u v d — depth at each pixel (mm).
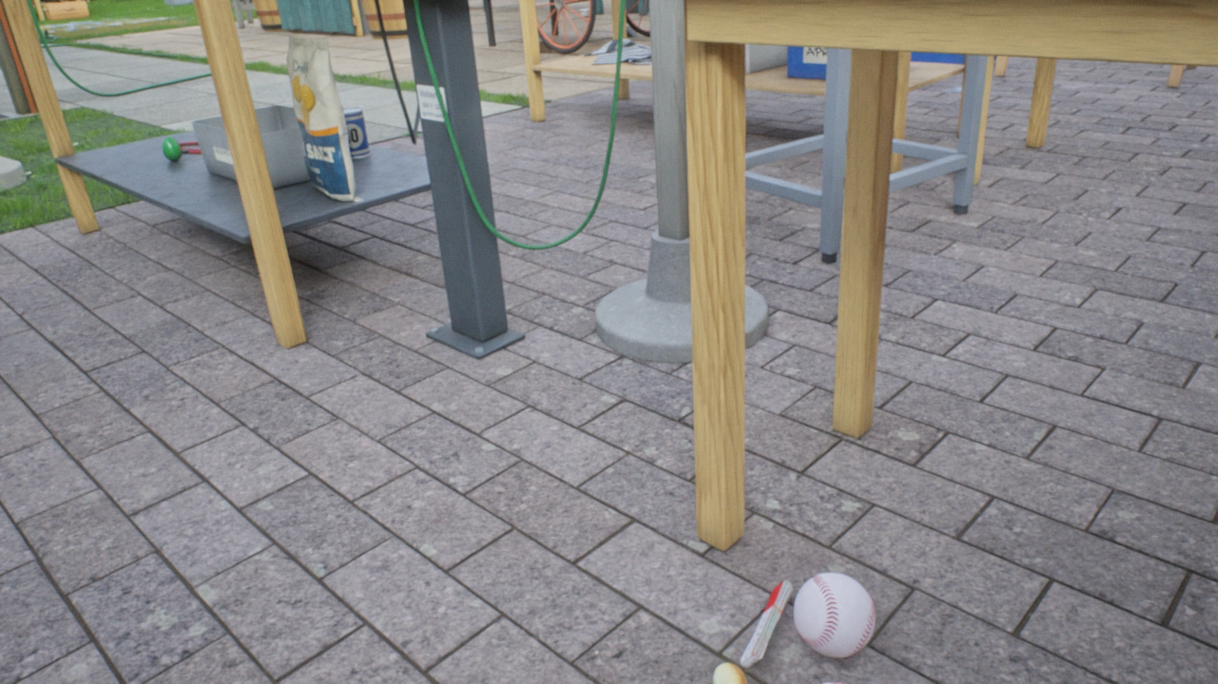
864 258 1029
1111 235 1758
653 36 1292
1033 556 911
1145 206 1899
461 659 830
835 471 1070
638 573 925
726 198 784
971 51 565
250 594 931
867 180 992
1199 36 477
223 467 1165
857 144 985
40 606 936
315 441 1210
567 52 4790
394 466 1141
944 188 2106
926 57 3552
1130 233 1754
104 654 872
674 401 1251
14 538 1050
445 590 918
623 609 878
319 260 1910
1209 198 1919
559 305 1596
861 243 1025
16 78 3970
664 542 969
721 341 839
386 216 2187
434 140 1343
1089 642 801
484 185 1367
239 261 1938
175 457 1200
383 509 1056
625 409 1240
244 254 1981
